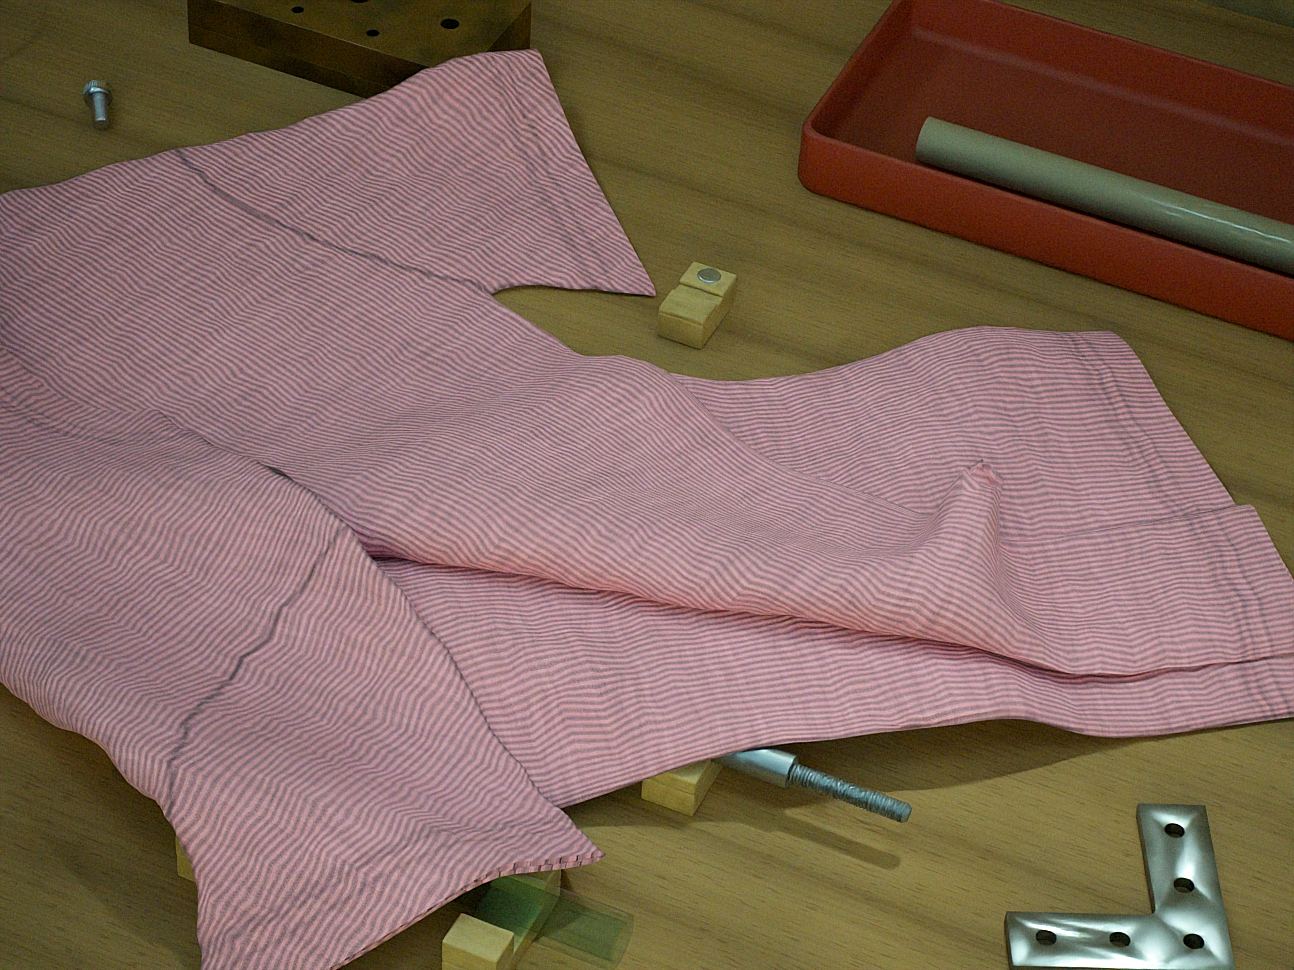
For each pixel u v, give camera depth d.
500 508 0.950
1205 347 1.081
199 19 1.171
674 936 0.882
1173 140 1.162
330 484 0.967
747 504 0.985
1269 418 1.056
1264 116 1.163
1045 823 0.920
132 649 0.918
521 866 0.865
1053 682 0.948
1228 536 0.998
